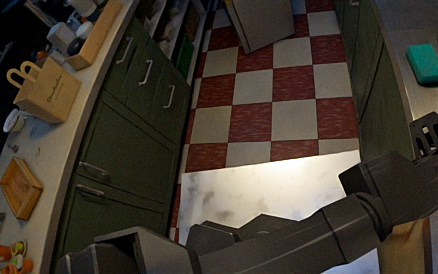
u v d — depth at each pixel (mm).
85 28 970
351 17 1154
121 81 1127
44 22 1128
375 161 178
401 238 586
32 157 892
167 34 1639
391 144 712
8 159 978
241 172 609
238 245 154
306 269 147
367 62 927
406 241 547
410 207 165
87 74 976
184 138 1803
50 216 717
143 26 1380
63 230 778
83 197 892
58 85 854
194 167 1674
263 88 1752
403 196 168
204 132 1765
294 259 151
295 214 525
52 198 743
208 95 1896
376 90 856
